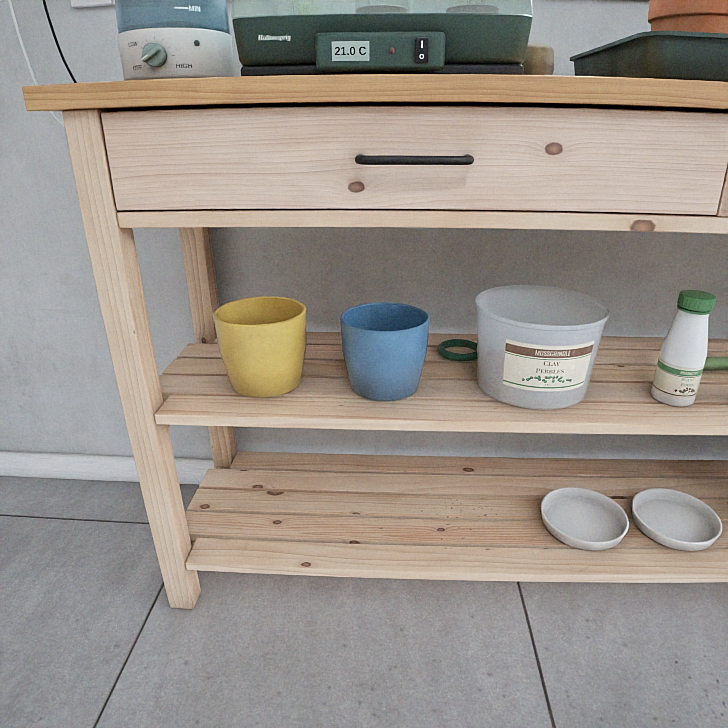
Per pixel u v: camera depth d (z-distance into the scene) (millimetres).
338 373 805
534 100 505
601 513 893
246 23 511
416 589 882
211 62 622
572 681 727
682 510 895
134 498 1096
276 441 1098
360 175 559
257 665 754
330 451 1102
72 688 714
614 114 521
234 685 725
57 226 930
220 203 577
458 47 514
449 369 816
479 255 919
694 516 881
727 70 512
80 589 875
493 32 506
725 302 931
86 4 772
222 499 940
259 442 1101
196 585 855
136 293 643
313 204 573
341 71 519
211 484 979
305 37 516
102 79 827
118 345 651
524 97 504
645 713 680
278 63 531
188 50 601
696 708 682
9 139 870
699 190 547
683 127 523
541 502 894
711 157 533
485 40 510
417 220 577
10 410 1099
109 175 571
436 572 787
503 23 502
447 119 532
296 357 725
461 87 504
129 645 780
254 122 541
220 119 541
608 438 1059
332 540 851
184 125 545
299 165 557
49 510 1057
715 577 770
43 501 1082
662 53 509
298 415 691
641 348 890
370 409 705
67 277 970
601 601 852
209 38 611
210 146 553
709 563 790
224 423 695
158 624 816
